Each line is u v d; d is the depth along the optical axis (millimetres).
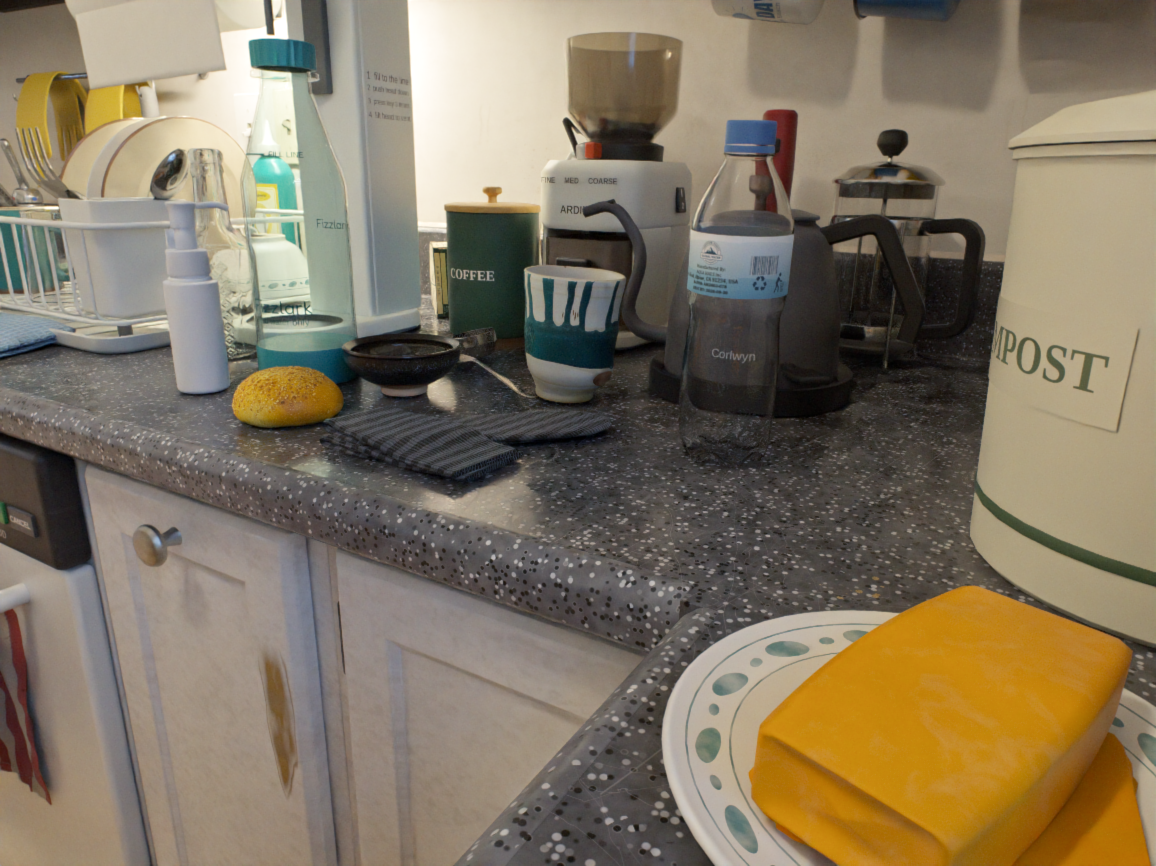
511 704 460
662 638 328
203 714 651
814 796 197
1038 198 327
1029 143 325
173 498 588
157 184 787
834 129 852
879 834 184
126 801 761
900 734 198
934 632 242
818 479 487
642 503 446
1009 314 352
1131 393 297
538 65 1011
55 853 866
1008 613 256
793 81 860
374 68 816
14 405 624
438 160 1129
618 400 651
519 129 1049
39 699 777
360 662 515
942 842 169
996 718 203
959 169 801
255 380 562
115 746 741
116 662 728
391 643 497
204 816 698
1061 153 308
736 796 221
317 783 592
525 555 390
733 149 450
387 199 863
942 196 815
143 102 1319
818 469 504
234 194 1066
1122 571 312
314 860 612
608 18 948
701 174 939
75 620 692
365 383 689
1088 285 304
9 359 749
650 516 429
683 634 317
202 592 603
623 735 260
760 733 203
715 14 884
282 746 589
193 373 633
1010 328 351
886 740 196
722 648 283
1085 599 326
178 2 892
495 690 464
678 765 226
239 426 566
